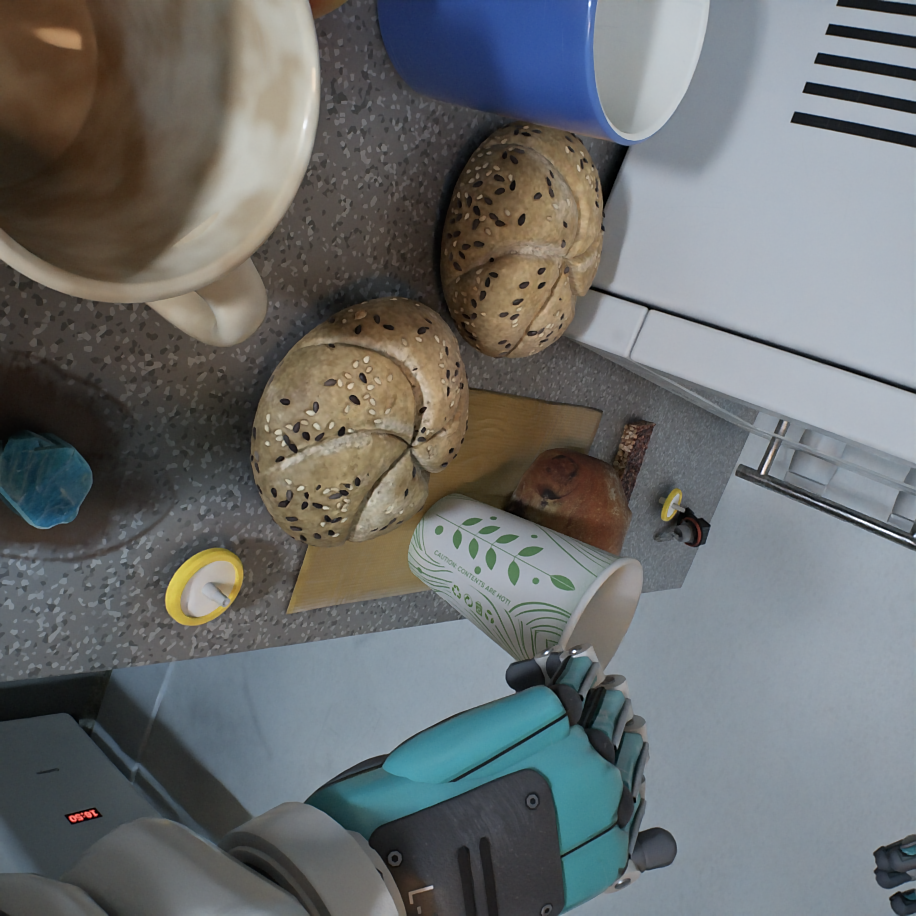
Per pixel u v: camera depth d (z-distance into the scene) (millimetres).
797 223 378
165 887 118
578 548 392
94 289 145
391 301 310
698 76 414
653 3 290
